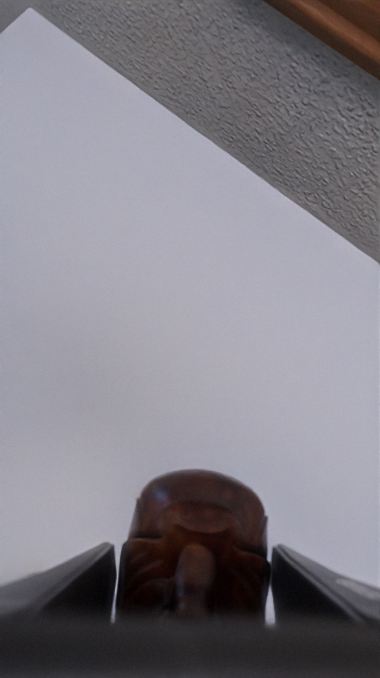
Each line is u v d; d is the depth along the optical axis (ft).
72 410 0.894
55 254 0.959
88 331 0.927
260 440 0.891
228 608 0.412
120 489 0.866
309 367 0.924
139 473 0.873
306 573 0.338
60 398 0.898
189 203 0.991
